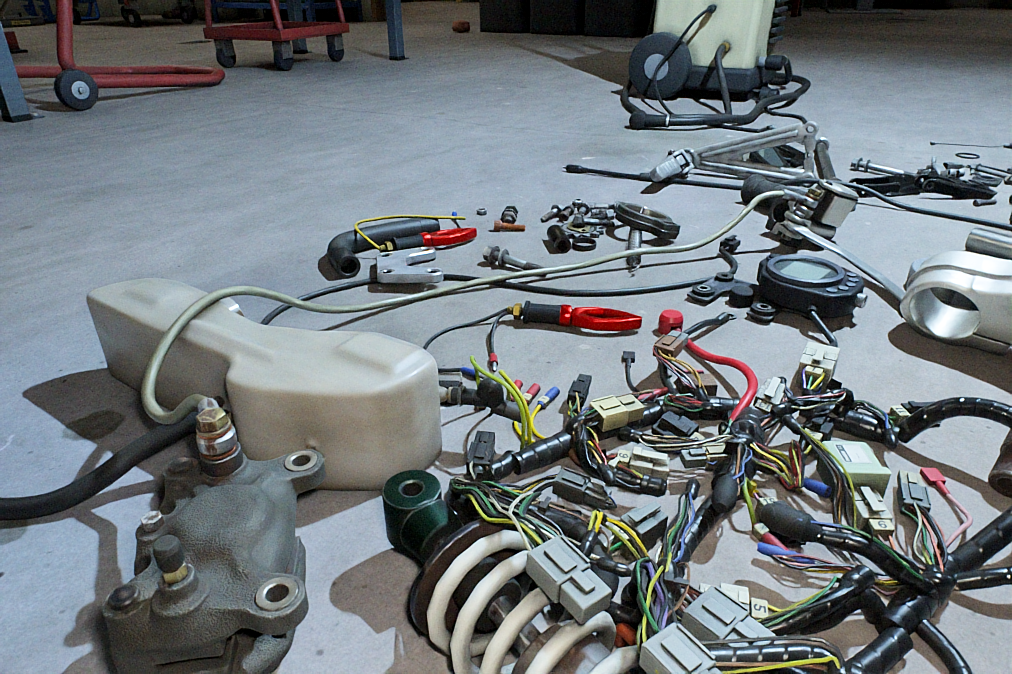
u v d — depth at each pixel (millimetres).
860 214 872
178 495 323
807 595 343
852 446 414
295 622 268
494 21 3495
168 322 456
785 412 434
